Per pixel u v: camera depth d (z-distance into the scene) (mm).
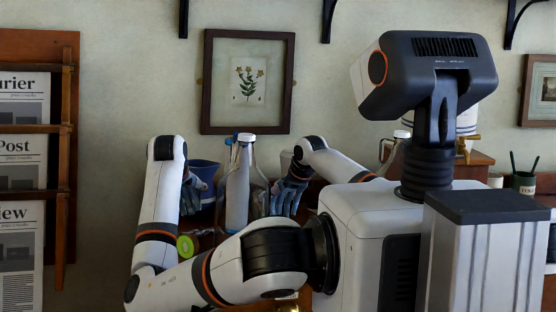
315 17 2005
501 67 2214
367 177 1462
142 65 1879
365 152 2116
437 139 980
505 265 834
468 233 811
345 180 1483
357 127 2096
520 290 846
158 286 1112
